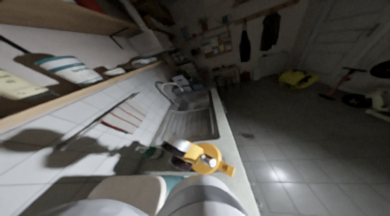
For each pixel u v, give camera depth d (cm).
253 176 89.7
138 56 84.7
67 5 30.8
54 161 29.7
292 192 75.0
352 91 133.8
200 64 230.3
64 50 40.7
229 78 220.5
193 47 199.8
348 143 90.3
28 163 26.0
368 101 101.5
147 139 64.5
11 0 23.7
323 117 117.9
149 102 77.8
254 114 153.6
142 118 59.5
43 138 29.3
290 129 117.0
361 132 94.6
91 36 52.9
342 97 122.7
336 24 128.2
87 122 39.6
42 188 26.7
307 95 155.8
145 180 21.2
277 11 156.4
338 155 85.3
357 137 92.2
